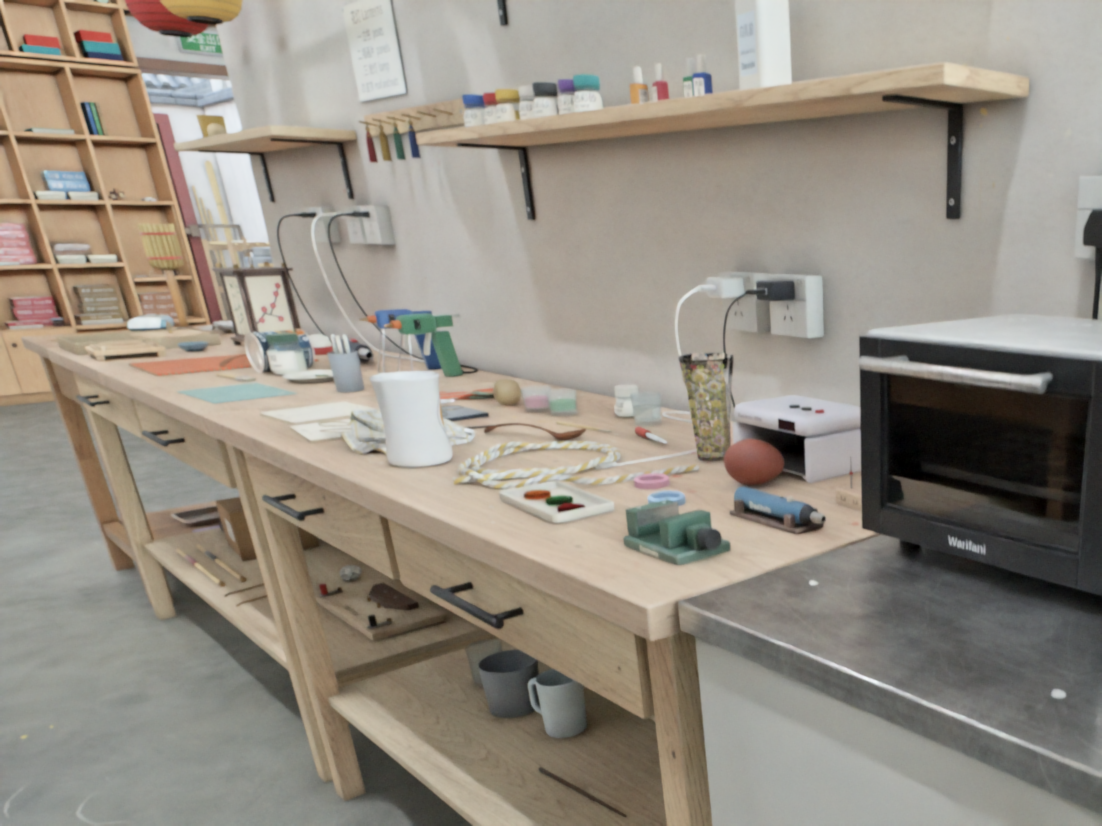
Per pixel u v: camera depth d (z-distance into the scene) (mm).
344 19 2201
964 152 1210
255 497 1853
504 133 1617
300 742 2262
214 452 1862
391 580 2585
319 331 2902
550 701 1756
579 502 1178
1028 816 674
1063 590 905
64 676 2591
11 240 6375
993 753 662
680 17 1478
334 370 1940
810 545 1031
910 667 749
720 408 1354
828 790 828
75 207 6671
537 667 1883
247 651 2742
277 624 1969
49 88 6421
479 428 1617
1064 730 656
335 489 1351
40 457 5005
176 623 2934
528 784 1647
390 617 2284
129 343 2503
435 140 1779
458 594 1236
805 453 1265
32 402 6507
